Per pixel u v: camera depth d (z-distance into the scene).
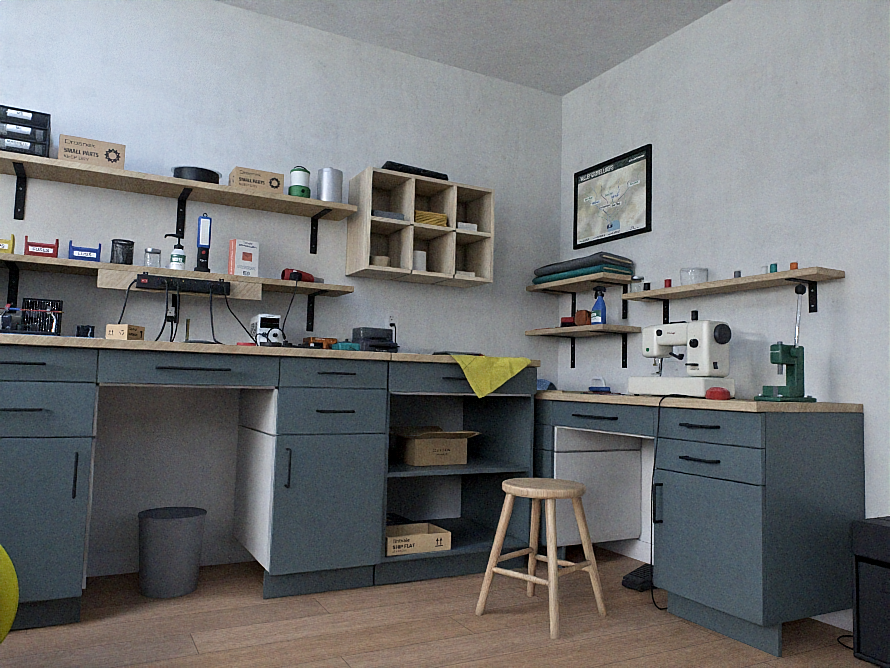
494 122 3.693
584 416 2.724
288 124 3.154
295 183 2.943
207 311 2.940
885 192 2.297
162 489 2.818
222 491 2.929
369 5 3.029
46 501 2.093
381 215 3.079
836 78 2.474
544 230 3.812
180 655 1.945
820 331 2.468
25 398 2.082
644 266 3.265
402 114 3.434
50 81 2.707
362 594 2.544
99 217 2.763
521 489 2.293
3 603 1.663
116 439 2.748
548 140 3.859
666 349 2.728
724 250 2.862
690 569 2.268
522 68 3.591
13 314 2.606
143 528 2.459
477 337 3.569
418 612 2.363
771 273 2.477
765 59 2.743
